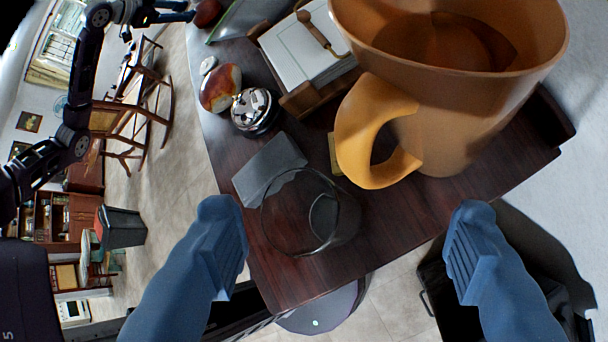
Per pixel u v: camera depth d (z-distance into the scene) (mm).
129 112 1382
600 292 212
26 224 1029
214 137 357
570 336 205
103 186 2349
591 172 172
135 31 1915
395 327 1079
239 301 694
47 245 1303
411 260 1073
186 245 77
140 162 1781
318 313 928
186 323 57
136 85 1423
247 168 296
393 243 259
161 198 1722
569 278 310
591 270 230
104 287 2058
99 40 197
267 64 318
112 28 1552
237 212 101
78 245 1788
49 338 96
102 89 2289
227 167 341
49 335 98
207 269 76
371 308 1121
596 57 86
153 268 1748
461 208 99
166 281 59
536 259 448
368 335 1118
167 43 2096
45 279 130
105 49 1751
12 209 120
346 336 1153
